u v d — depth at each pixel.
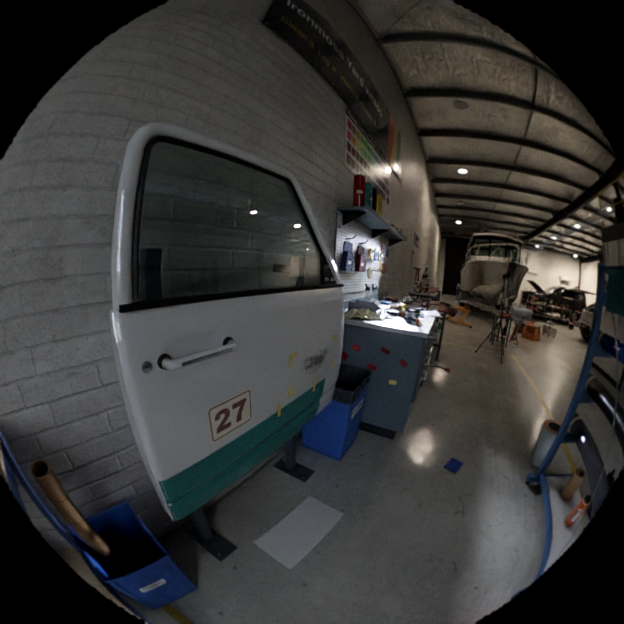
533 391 2.347
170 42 0.404
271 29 0.739
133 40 0.252
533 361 3.446
